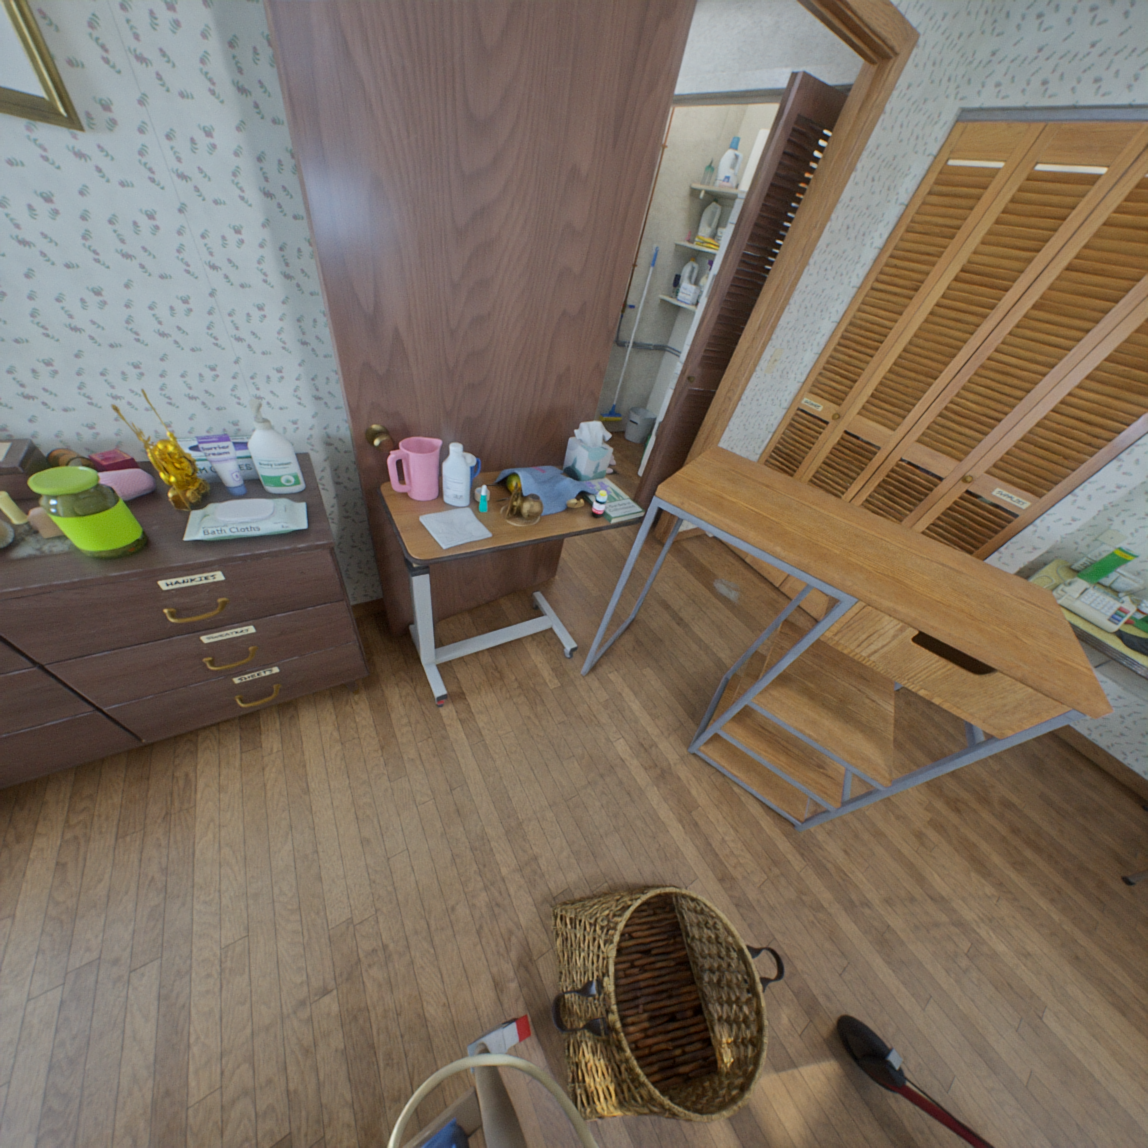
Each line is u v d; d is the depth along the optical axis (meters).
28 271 0.745
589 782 1.429
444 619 1.817
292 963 0.974
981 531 1.674
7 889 0.971
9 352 0.798
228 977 0.939
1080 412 1.384
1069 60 1.225
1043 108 1.299
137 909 0.989
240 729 1.331
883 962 1.211
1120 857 1.627
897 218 1.648
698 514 1.054
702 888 1.259
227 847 1.107
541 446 1.481
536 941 1.091
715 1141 0.904
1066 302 1.362
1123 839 1.692
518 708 1.584
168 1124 0.788
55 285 0.770
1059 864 1.553
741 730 1.415
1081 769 1.932
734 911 1.231
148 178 0.740
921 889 1.386
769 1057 1.017
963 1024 1.141
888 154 1.474
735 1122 0.930
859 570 0.957
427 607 1.302
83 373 0.867
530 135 0.861
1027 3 1.262
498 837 1.251
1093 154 1.245
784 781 1.511
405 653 1.665
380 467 1.148
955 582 1.008
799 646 1.074
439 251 0.897
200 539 0.862
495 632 1.705
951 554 1.124
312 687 1.267
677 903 1.183
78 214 0.730
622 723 1.626
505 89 0.790
